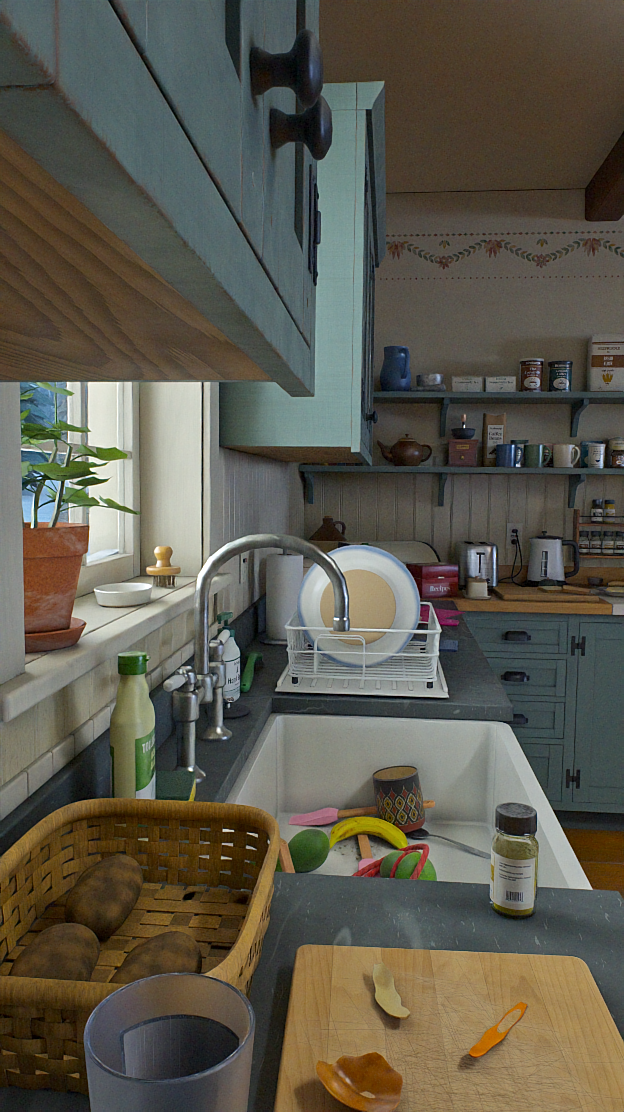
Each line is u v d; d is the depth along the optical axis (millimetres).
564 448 3377
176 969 637
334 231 1735
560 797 3144
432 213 3587
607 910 828
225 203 312
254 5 356
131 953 656
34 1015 557
